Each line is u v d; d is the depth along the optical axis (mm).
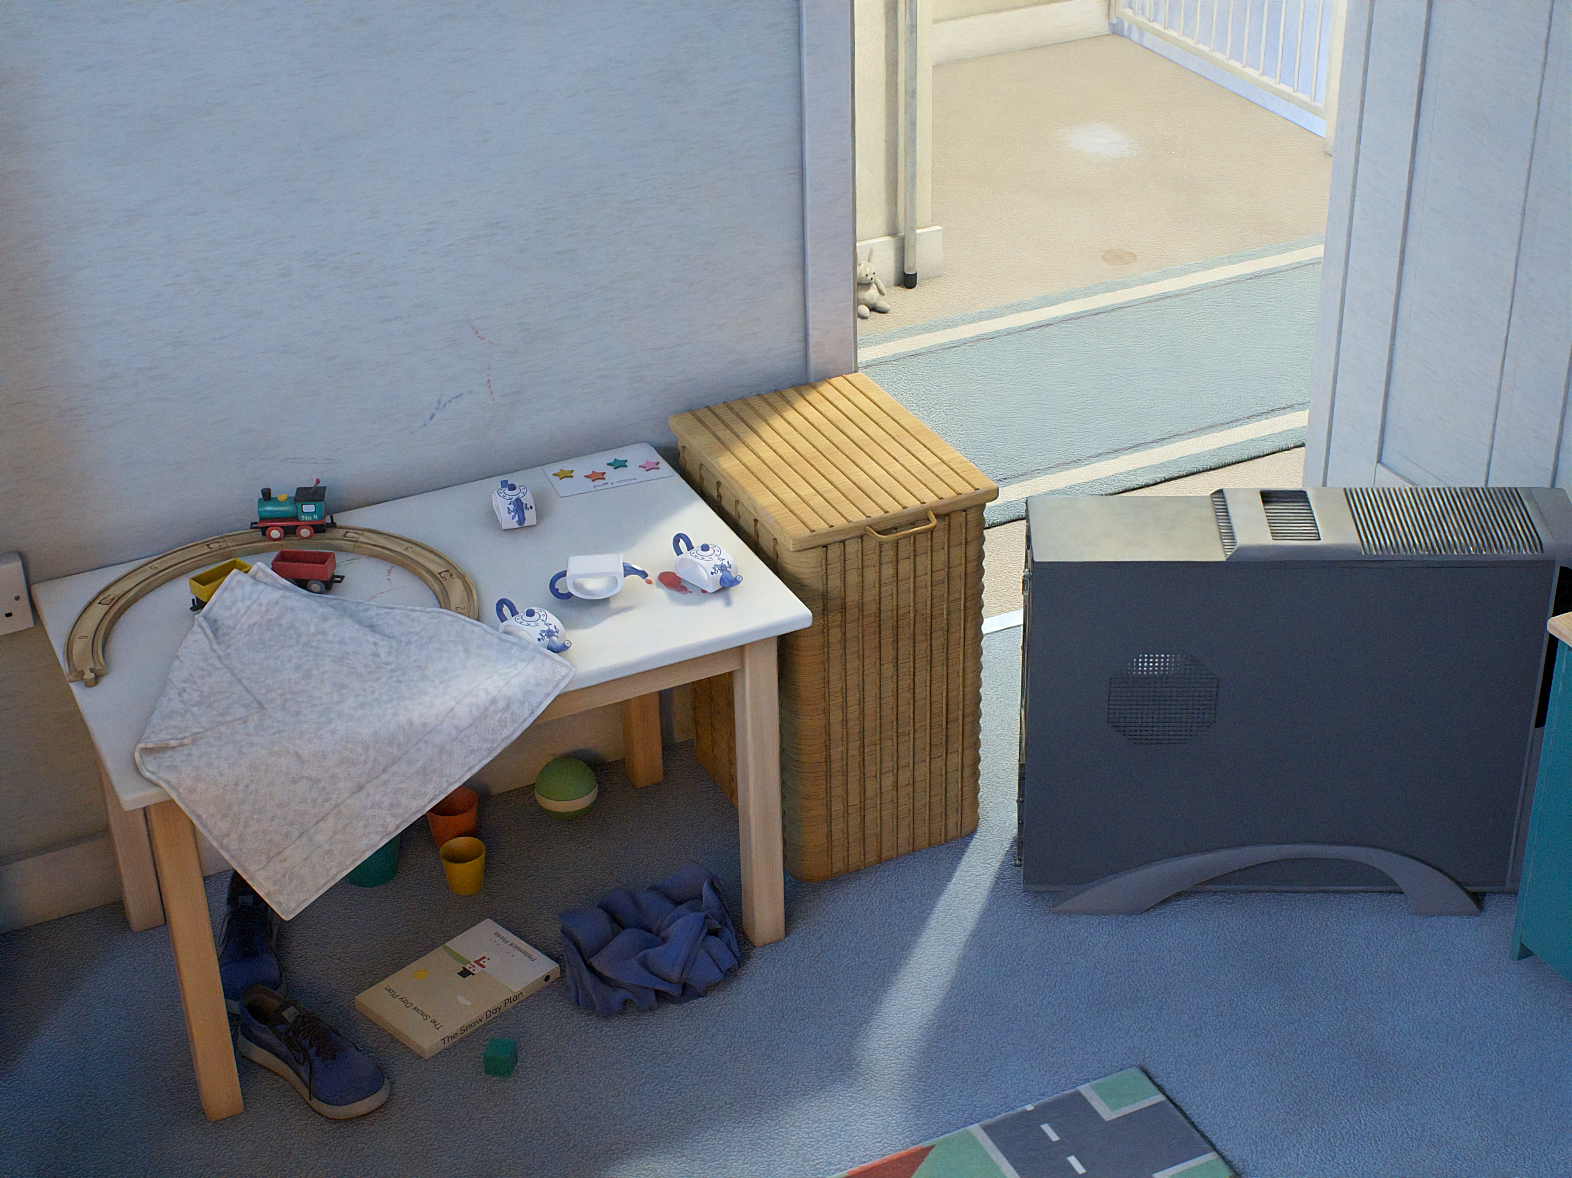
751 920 2887
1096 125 5273
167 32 2569
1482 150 3116
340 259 2769
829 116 2945
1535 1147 2585
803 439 2946
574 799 3086
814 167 2968
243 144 2660
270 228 2716
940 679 2942
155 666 2601
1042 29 5726
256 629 2640
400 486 2934
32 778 2896
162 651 2626
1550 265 3046
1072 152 5139
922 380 4199
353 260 2777
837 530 2762
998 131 5258
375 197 2754
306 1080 2678
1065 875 2937
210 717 2498
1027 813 2893
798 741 2901
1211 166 5052
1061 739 2839
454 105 2745
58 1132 2655
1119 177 5010
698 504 2883
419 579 2746
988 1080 2693
